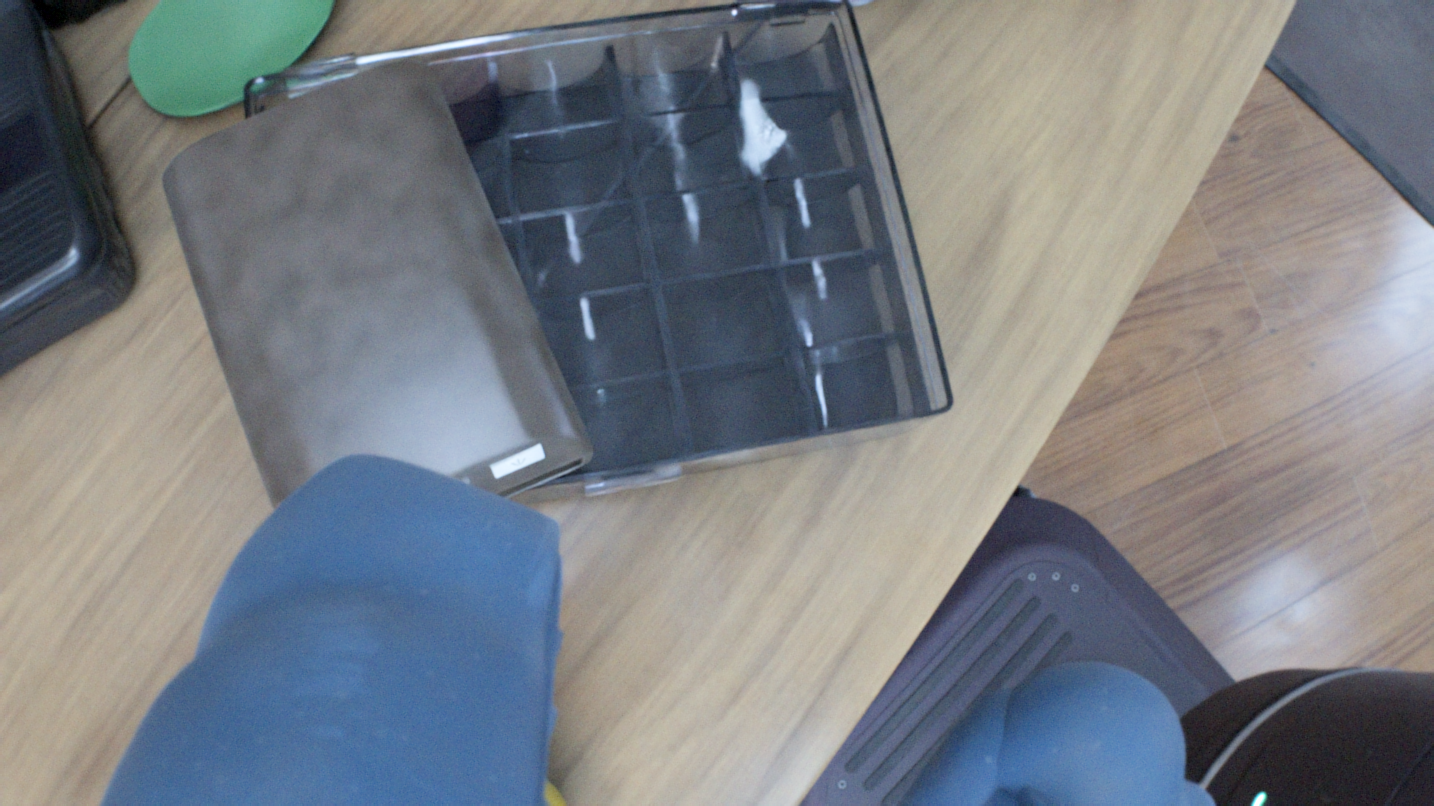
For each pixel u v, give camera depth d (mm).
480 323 180
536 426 178
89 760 218
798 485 249
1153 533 1161
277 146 180
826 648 244
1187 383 1196
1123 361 1189
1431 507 1219
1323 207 1266
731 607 243
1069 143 273
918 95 270
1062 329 264
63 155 209
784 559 246
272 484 175
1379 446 1221
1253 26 290
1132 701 82
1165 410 1186
